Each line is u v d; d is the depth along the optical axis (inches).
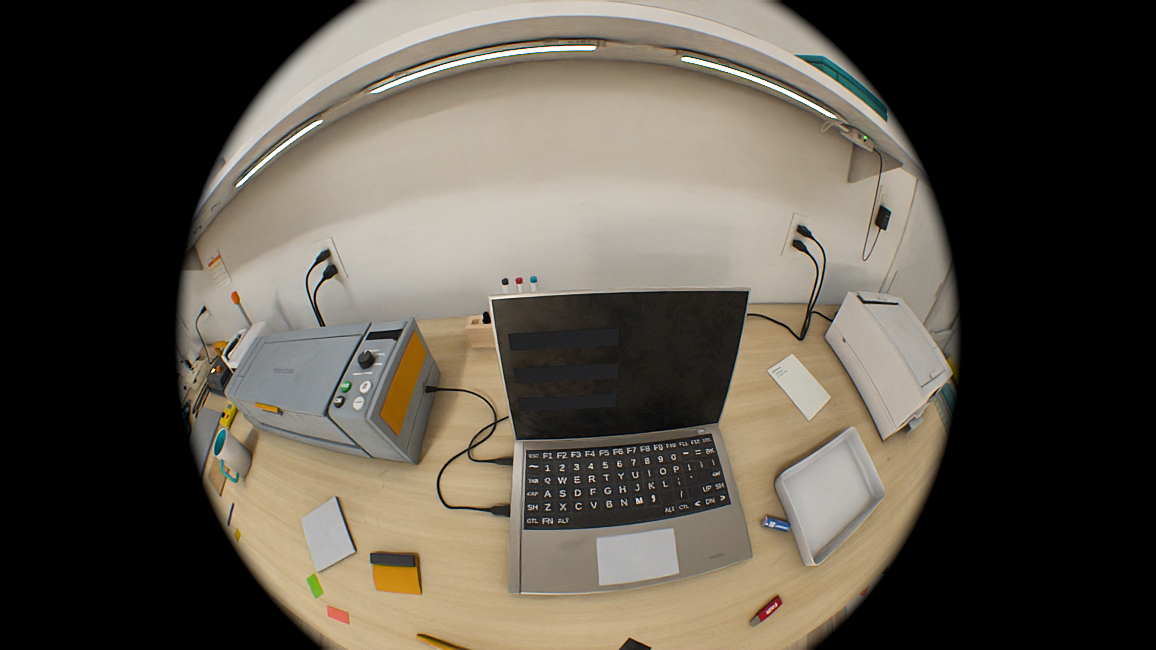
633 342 13.37
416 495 13.95
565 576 10.60
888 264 20.85
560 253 22.28
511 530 12.36
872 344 14.75
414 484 14.45
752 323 23.49
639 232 21.12
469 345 22.88
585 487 14.03
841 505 10.50
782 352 20.70
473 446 16.38
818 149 14.22
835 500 10.92
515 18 5.13
